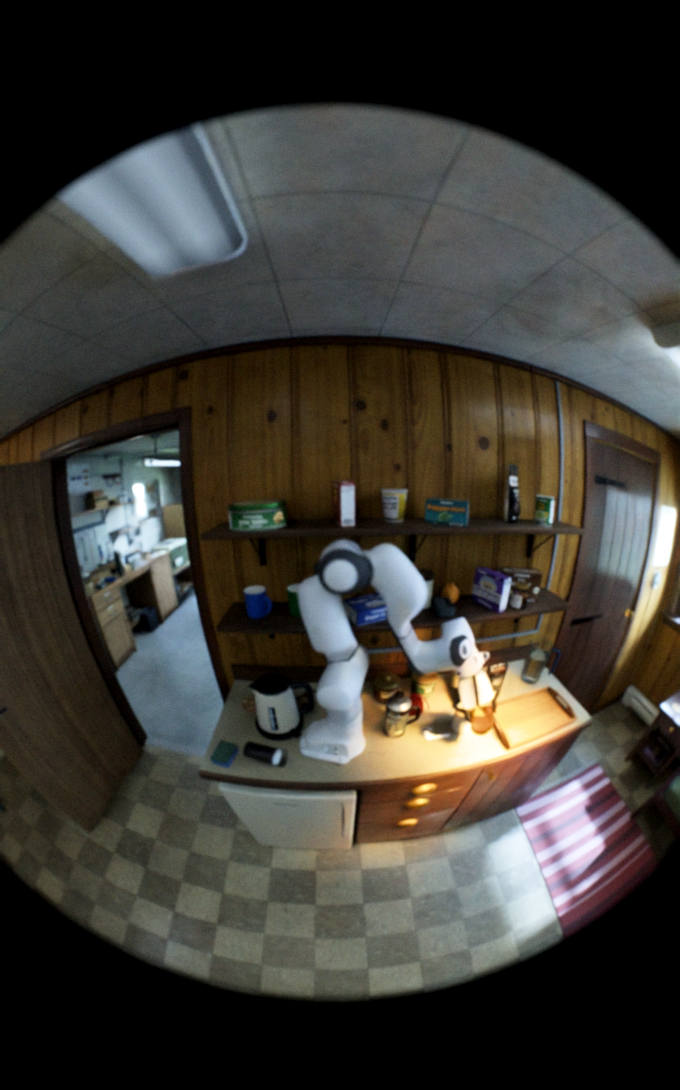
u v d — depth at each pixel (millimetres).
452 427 943
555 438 938
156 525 4064
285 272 446
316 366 884
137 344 639
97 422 897
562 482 976
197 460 967
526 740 707
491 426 937
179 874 618
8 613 679
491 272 362
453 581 1102
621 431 900
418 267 410
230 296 518
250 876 722
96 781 910
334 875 769
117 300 370
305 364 881
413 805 757
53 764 668
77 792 727
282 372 888
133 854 631
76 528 2215
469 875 634
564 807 819
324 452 970
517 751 698
